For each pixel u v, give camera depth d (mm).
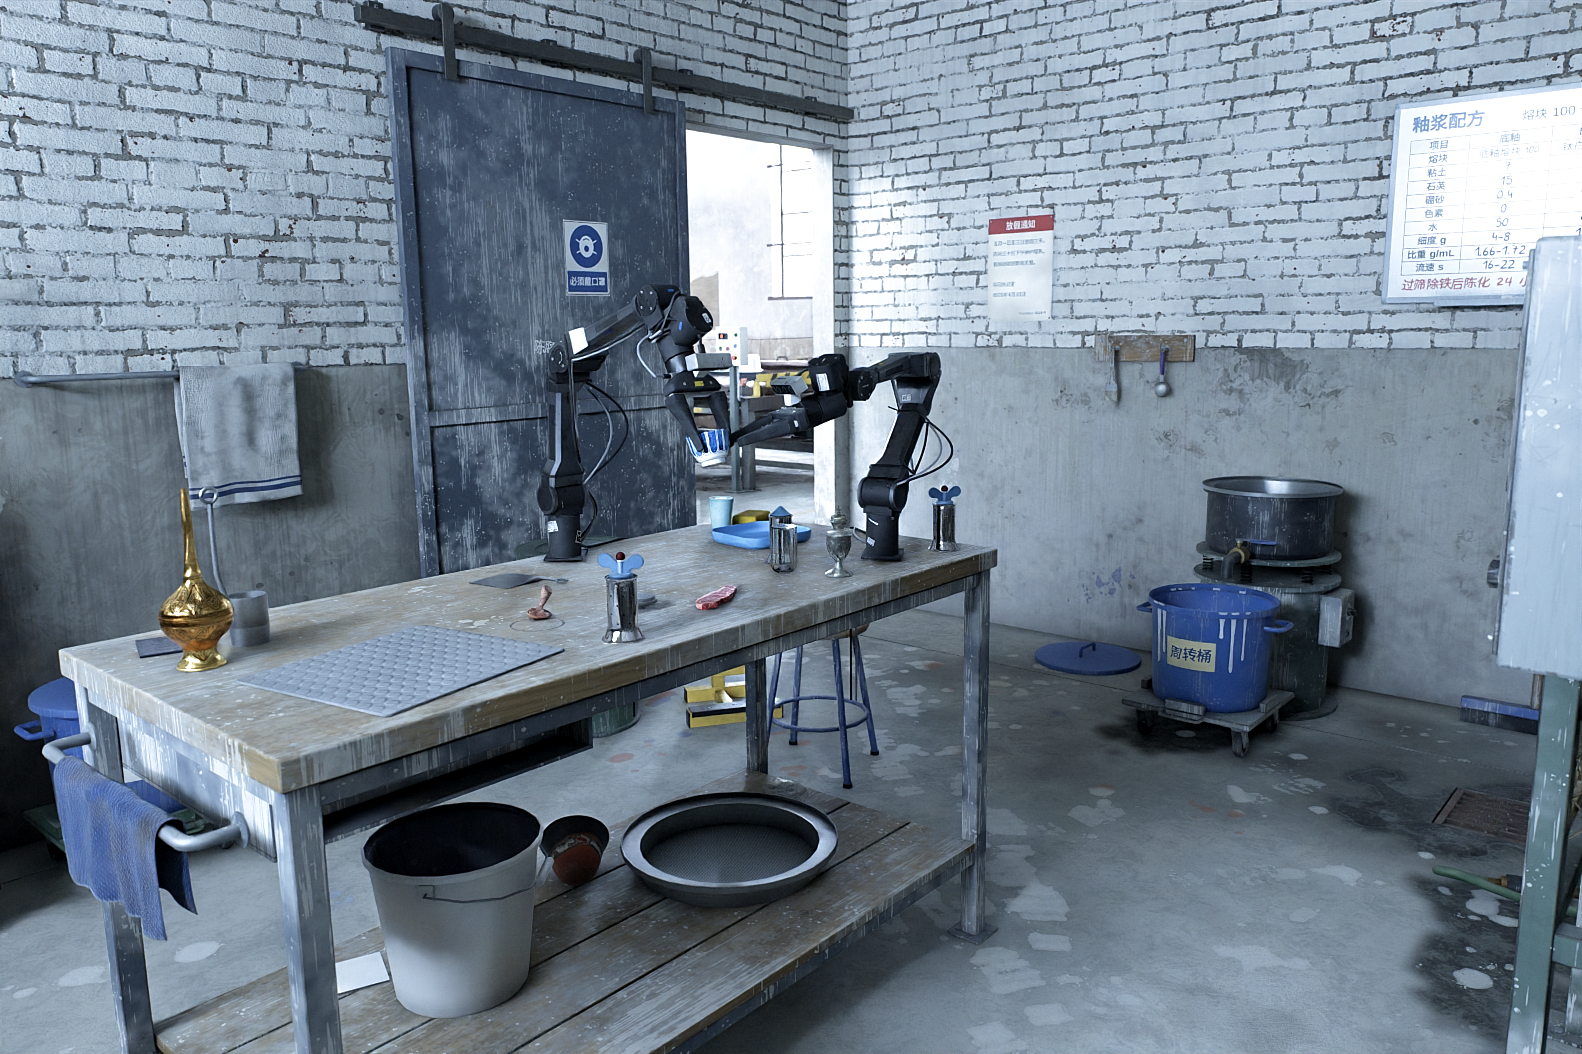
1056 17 4472
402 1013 1848
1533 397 1090
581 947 2037
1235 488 4059
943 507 2307
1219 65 4096
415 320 3594
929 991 2270
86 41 2901
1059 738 3635
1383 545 3953
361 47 3444
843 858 2362
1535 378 1087
